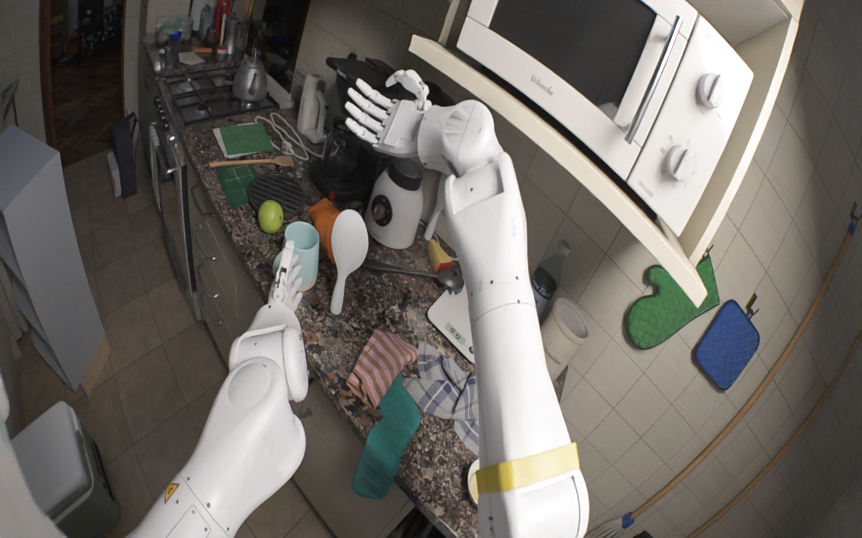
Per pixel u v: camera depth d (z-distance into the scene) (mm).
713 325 614
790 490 454
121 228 1364
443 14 873
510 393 282
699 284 340
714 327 612
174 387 1095
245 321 853
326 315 674
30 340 601
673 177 355
